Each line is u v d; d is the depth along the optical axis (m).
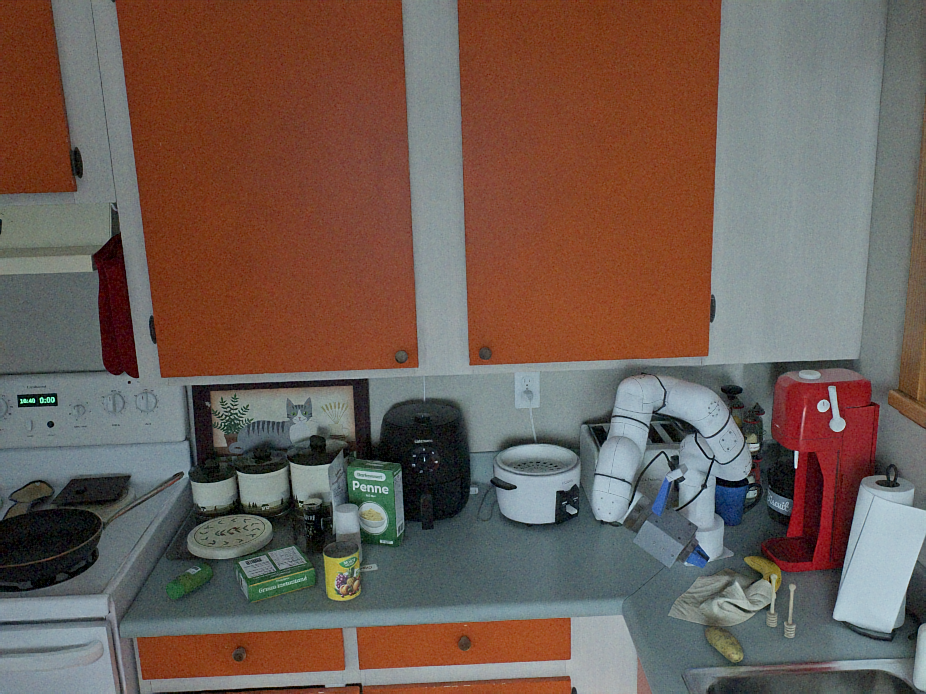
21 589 1.838
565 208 1.895
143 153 1.839
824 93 1.873
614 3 1.797
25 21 1.769
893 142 1.837
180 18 1.777
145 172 1.848
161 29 1.781
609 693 1.966
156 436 2.344
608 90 1.838
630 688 1.965
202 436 2.388
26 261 1.849
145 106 1.816
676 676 1.594
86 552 1.898
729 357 2.009
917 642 1.524
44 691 1.804
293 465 2.240
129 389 2.334
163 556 2.106
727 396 2.276
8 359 2.367
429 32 1.817
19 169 1.839
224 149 1.842
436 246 1.925
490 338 1.960
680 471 1.752
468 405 2.441
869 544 1.676
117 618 1.829
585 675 1.953
